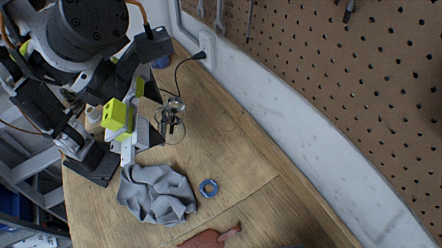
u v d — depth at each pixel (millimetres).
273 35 303
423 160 145
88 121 559
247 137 564
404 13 114
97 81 179
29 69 121
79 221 386
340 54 209
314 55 248
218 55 550
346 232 316
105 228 384
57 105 328
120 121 185
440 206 127
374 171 235
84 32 99
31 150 783
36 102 280
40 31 102
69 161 487
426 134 136
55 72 147
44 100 298
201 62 692
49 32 102
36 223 647
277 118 428
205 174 489
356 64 194
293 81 316
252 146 544
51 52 113
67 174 469
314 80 269
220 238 369
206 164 508
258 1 291
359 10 157
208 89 688
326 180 351
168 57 776
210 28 516
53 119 324
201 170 496
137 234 383
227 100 582
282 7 254
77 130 379
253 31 343
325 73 248
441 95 110
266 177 482
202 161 513
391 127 178
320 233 378
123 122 188
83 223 384
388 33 140
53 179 977
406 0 106
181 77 750
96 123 554
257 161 512
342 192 317
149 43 184
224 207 433
